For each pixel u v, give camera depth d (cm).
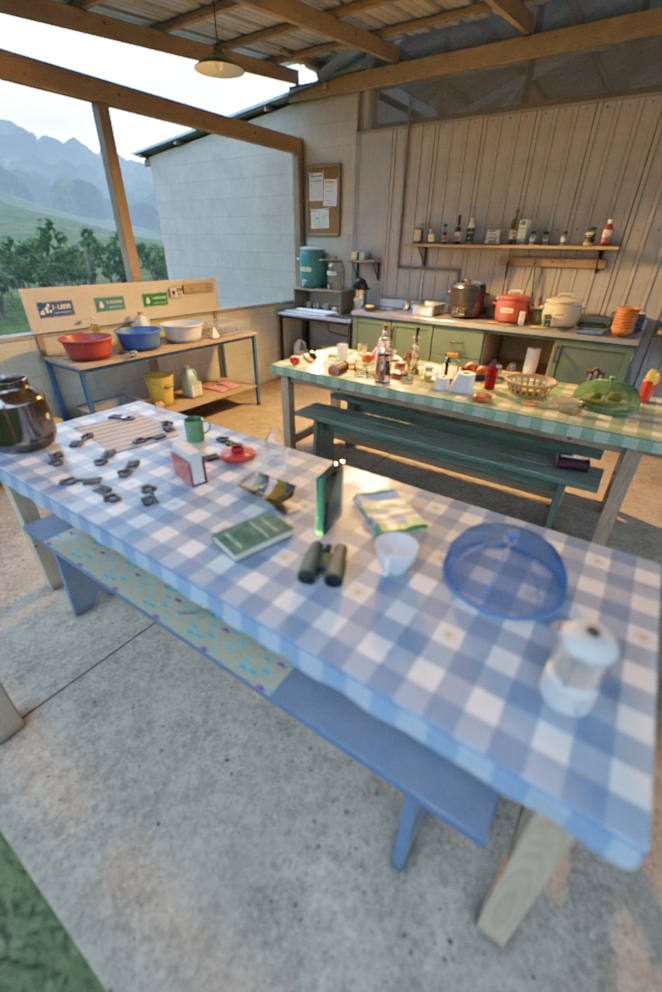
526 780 70.3
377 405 331.4
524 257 397.5
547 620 100.2
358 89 415.9
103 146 321.0
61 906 112.0
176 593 149.9
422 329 420.7
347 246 492.3
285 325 535.8
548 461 247.3
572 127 345.1
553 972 103.0
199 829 127.1
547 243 385.4
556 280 392.9
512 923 98.7
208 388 432.0
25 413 166.5
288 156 488.1
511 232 385.7
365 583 110.3
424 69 380.2
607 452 367.1
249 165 520.0
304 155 477.3
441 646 93.2
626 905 113.7
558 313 366.9
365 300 484.2
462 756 76.5
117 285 353.3
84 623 194.9
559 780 70.1
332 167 462.9
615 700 82.6
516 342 431.3
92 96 304.0
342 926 109.4
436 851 123.3
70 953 104.6
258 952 105.2
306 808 132.2
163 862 120.2
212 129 383.3
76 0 285.1
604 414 225.6
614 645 72.9
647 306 364.8
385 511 137.6
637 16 299.9
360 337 463.0
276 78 423.2
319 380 289.5
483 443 268.6
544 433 228.3
